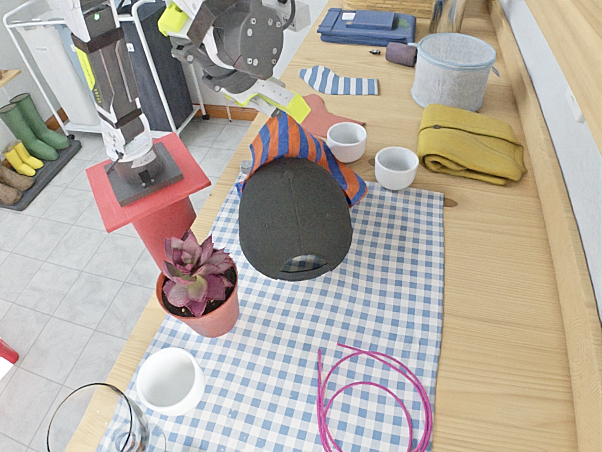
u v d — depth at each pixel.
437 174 0.692
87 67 0.534
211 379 0.467
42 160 2.253
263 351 0.489
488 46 0.786
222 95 2.349
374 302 0.527
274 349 0.490
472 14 1.223
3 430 1.236
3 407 1.293
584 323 0.428
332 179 0.565
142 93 2.013
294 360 0.479
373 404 0.436
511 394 0.430
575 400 0.410
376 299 0.529
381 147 0.753
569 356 0.448
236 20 0.313
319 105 0.861
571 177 0.564
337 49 1.063
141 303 1.581
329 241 0.529
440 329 0.492
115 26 0.517
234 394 0.454
